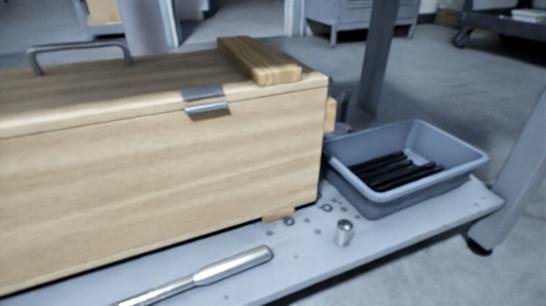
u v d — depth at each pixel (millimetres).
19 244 358
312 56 1973
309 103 416
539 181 535
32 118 305
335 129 676
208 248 471
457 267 625
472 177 653
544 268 622
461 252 657
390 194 463
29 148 308
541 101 475
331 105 434
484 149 1010
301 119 426
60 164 328
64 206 355
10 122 298
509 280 599
